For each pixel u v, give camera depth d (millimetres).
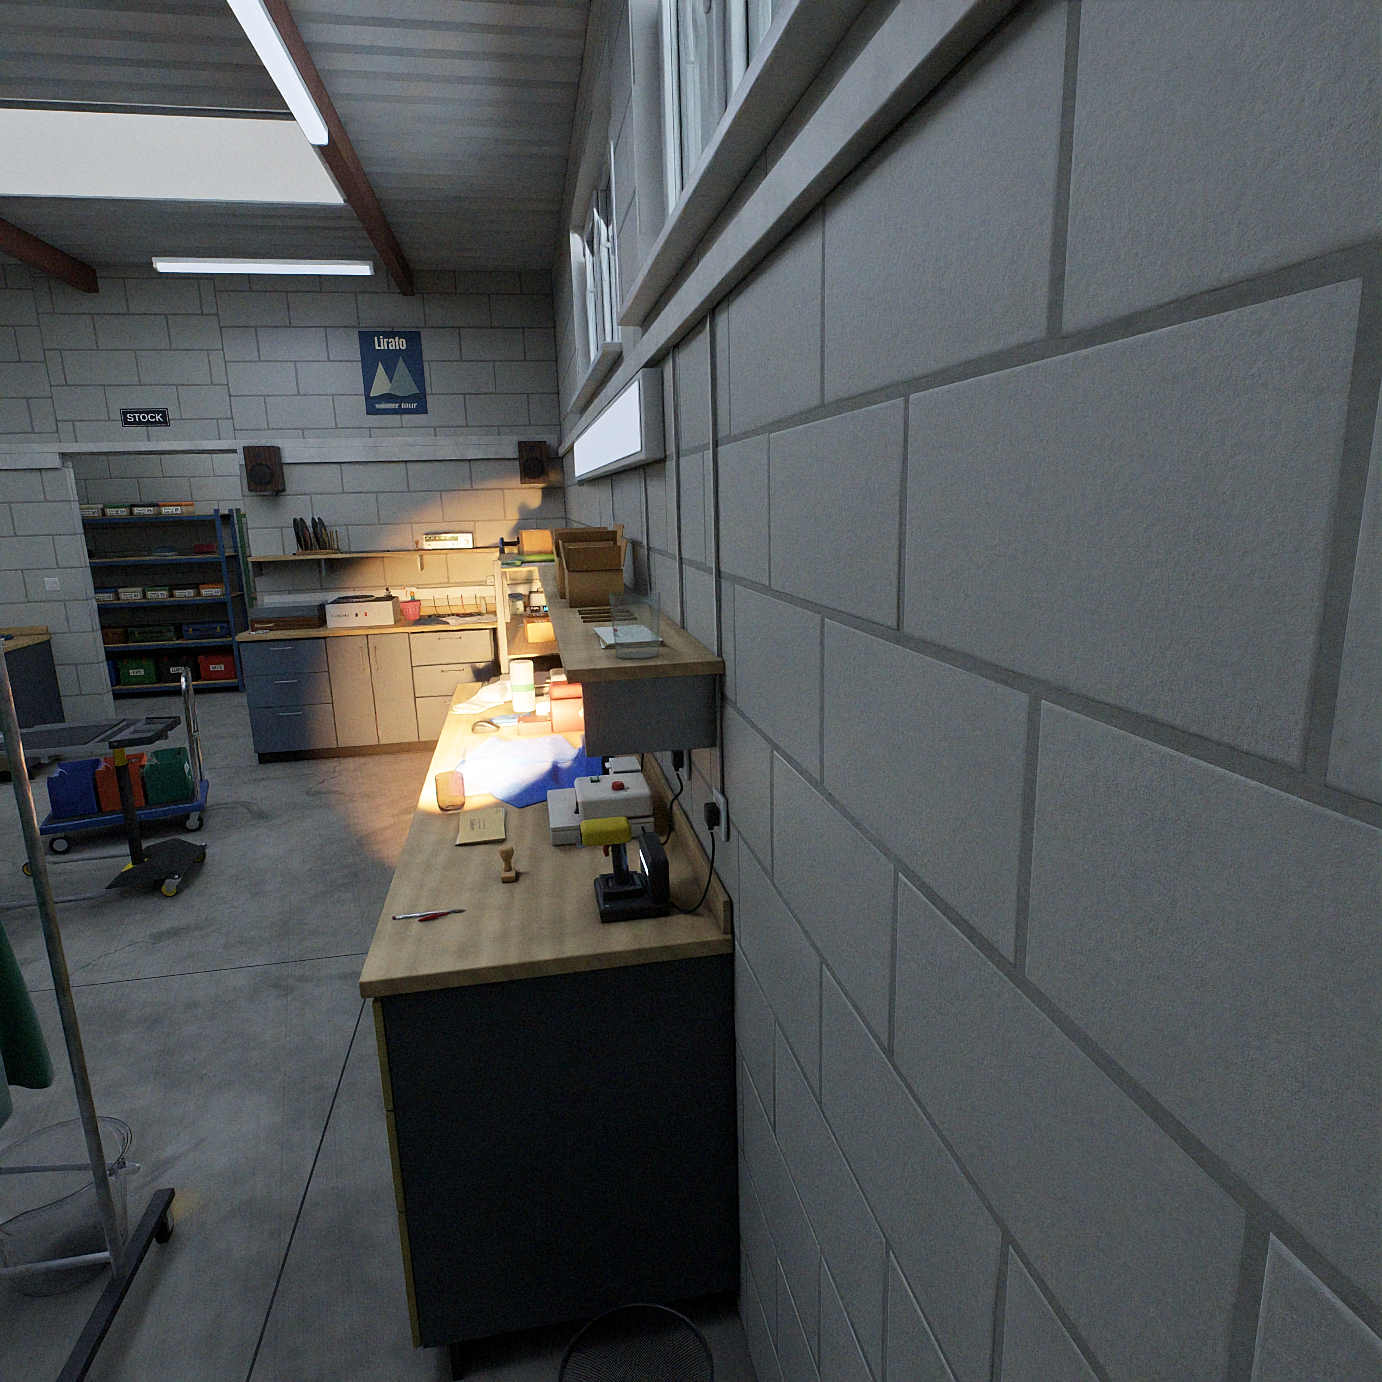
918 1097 868
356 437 6280
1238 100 414
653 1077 1706
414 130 3841
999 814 676
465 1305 1732
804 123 990
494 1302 1743
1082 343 541
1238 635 437
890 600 848
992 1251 733
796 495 1110
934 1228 847
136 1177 2328
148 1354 1838
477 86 3452
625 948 1631
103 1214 1855
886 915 914
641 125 2192
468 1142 1660
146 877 3975
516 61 3272
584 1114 1694
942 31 617
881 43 713
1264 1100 440
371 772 5792
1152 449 486
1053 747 599
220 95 3463
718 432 1515
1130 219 490
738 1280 1873
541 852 2087
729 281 1300
